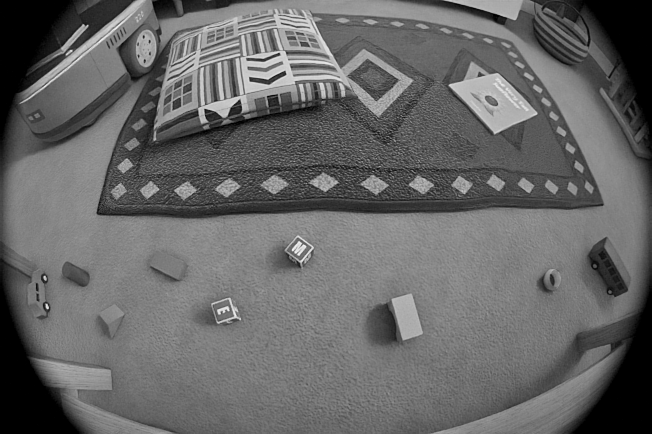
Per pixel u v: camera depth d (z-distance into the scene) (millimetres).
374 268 512
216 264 508
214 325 460
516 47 888
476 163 609
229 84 557
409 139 632
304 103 599
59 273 473
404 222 551
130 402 374
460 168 600
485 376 418
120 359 412
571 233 543
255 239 531
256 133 632
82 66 492
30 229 516
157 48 760
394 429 384
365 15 888
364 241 533
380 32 838
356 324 469
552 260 514
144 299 470
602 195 597
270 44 596
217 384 413
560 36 795
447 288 495
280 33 619
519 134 662
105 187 565
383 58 768
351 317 474
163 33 891
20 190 573
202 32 653
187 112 547
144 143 622
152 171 585
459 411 392
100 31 485
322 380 426
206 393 404
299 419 393
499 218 558
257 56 578
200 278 495
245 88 561
